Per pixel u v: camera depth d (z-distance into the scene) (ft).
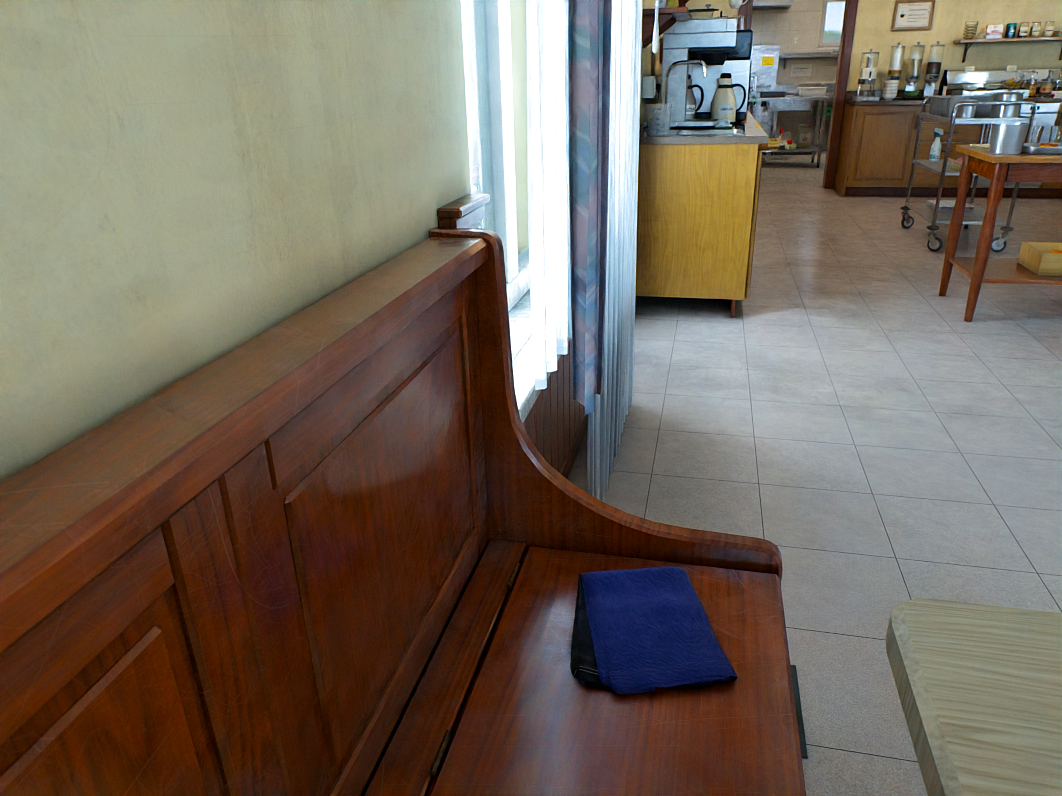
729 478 7.668
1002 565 6.228
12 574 1.156
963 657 1.867
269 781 2.048
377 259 3.067
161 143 1.824
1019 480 7.499
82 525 1.282
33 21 1.463
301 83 2.419
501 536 4.140
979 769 1.568
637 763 2.771
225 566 1.786
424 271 2.892
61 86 1.535
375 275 2.850
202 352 2.027
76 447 1.541
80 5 1.567
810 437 8.484
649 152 11.936
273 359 2.006
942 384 9.816
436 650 3.345
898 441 8.343
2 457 1.461
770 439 8.460
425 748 2.855
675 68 13.204
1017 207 21.961
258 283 2.260
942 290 13.571
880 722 4.760
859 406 9.235
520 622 3.504
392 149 3.138
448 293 3.220
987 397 9.398
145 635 1.567
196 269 1.980
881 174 23.983
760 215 21.704
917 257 16.440
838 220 20.704
